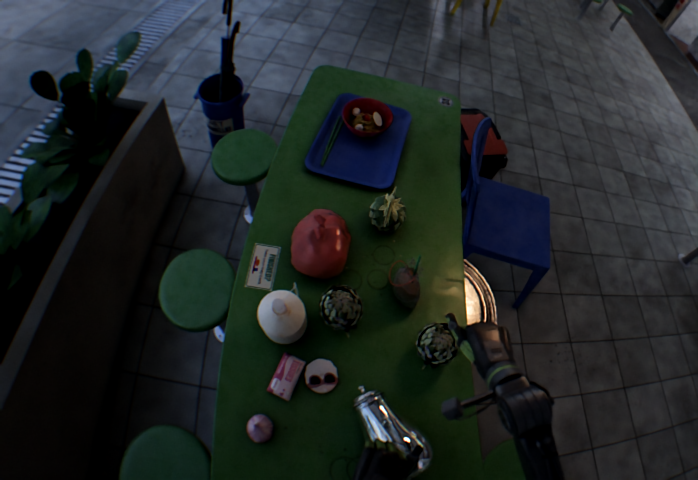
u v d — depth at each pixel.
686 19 7.723
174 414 0.815
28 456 0.320
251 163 1.183
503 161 1.924
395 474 0.447
